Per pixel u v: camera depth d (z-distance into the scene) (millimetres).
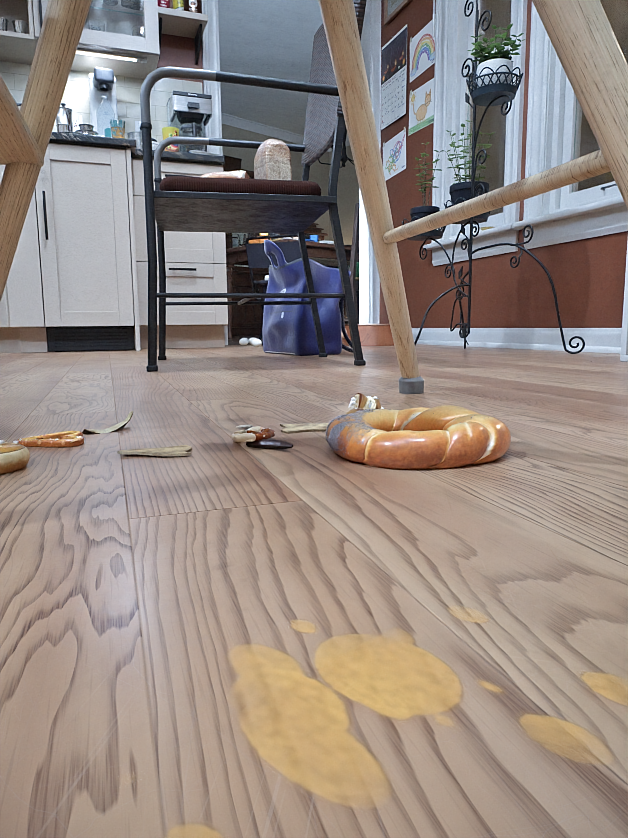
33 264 2538
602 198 2143
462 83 2913
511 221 2542
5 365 1731
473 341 2848
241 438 510
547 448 498
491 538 290
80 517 329
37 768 141
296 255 3044
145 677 178
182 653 191
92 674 180
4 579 249
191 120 2987
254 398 869
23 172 659
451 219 633
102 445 531
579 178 455
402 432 432
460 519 319
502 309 2656
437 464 429
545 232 2362
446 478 404
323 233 8313
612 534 294
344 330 2332
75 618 214
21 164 655
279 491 377
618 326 2080
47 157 2504
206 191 1443
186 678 177
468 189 2179
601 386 983
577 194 2279
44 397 909
